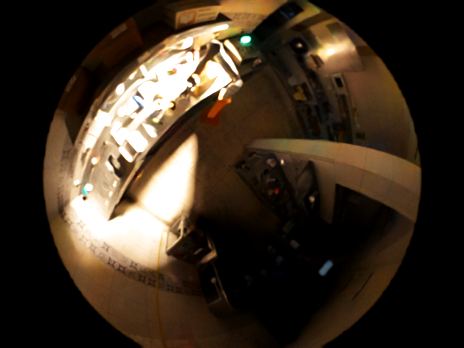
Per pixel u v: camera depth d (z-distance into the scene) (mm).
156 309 456
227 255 2244
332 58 759
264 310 1216
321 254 4813
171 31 186
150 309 400
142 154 913
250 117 2165
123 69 190
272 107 2284
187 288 1122
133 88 618
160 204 1952
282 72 1861
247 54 832
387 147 772
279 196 1927
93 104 168
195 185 2143
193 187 2138
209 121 1884
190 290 1121
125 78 250
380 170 311
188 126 1781
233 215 2720
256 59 945
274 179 1470
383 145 894
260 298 1366
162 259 1293
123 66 179
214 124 1935
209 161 2119
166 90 751
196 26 219
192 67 810
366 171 429
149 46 191
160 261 1225
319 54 922
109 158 756
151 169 1721
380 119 671
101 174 708
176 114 942
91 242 398
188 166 1990
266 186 1723
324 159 811
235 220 2796
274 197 1877
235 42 685
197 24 210
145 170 1676
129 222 1258
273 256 4570
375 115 767
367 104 827
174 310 604
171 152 1796
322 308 823
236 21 387
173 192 2004
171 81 792
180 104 923
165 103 857
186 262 1606
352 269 1250
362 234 2592
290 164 1395
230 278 1929
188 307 781
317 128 2568
